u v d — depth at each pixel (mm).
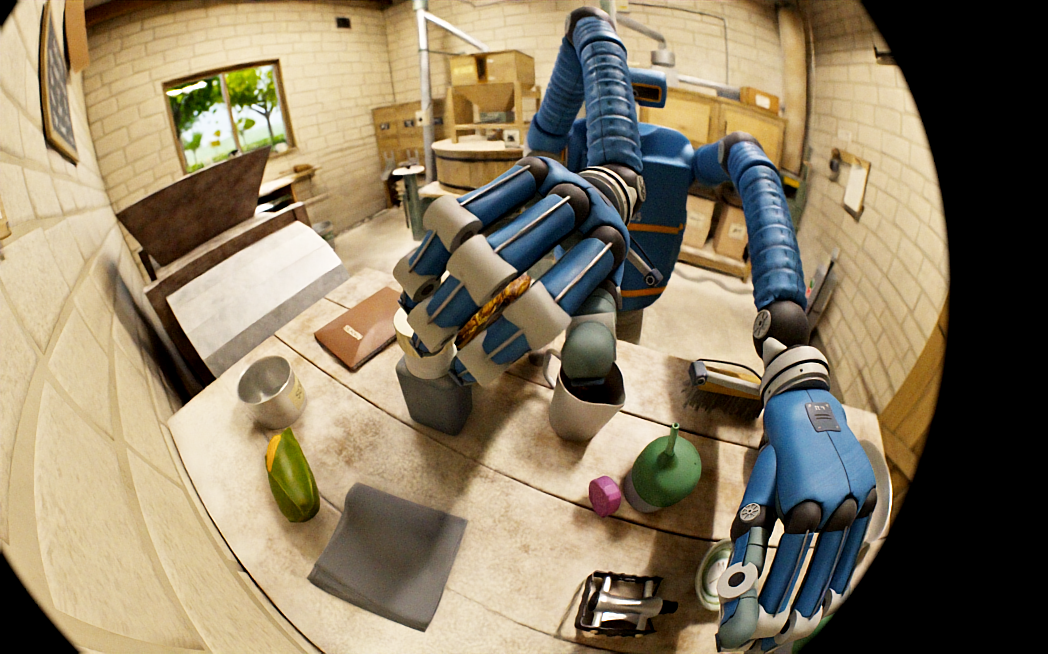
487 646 157
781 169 1283
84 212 500
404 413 429
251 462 358
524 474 329
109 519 90
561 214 165
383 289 699
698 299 1751
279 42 2034
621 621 145
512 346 156
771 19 716
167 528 164
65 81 275
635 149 324
